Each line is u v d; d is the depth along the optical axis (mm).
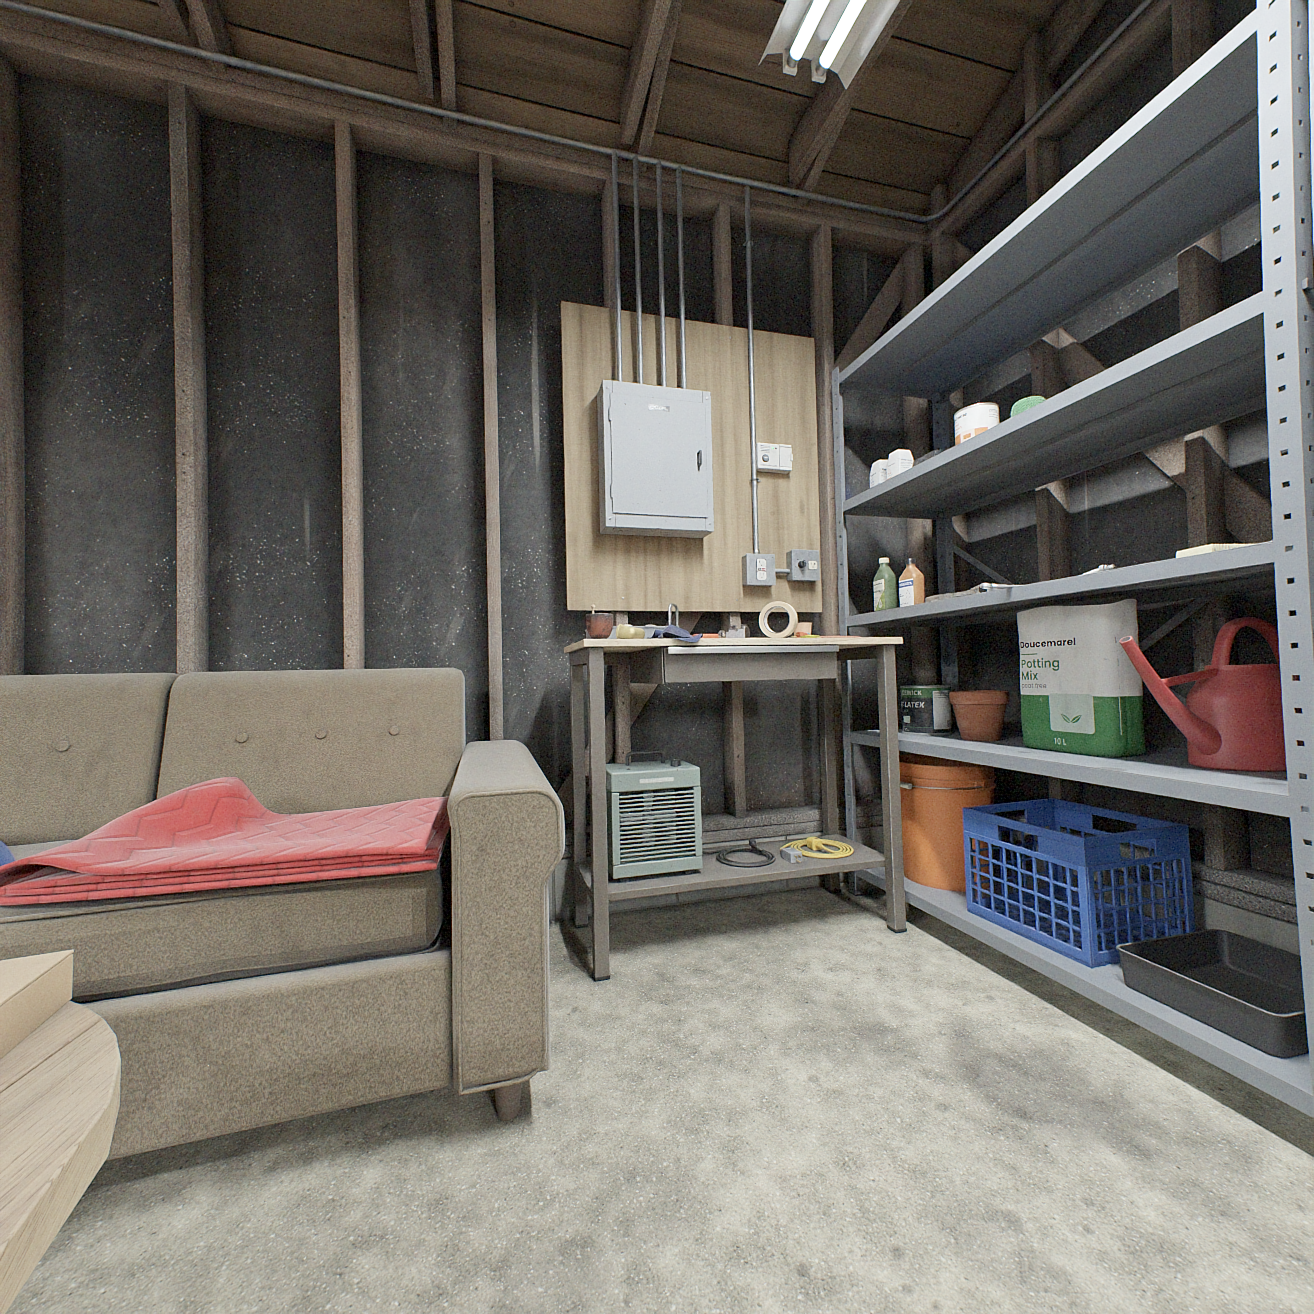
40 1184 363
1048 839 1403
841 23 1321
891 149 2201
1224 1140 979
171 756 1423
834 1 1312
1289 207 943
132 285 1709
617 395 1861
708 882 1627
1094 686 1378
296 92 1763
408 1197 896
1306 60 954
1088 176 1252
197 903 958
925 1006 1360
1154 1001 1187
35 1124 413
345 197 1785
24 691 1388
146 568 1691
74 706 1402
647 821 1645
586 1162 948
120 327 1698
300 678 1547
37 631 1621
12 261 1612
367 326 1870
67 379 1660
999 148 2112
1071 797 1850
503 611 1948
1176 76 1537
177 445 1648
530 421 1996
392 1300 753
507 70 1875
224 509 1748
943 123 2144
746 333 2107
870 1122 1018
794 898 2016
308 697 1532
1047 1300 738
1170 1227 832
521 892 1013
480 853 997
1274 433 957
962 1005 1362
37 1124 412
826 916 1864
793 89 2000
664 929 1793
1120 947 1258
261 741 1478
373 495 1857
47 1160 381
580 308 1948
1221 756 1178
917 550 2331
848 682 2093
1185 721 1170
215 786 1239
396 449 1879
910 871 1873
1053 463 1736
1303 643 926
